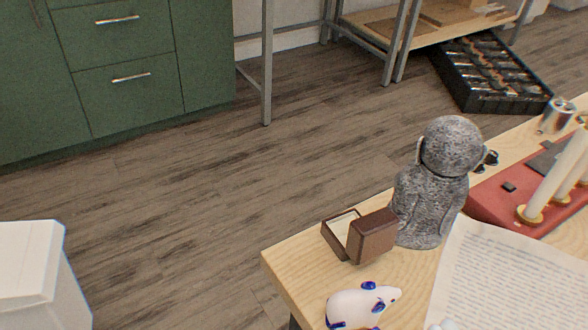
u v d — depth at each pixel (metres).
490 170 0.698
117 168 1.866
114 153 1.944
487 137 2.239
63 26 1.514
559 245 0.580
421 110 2.407
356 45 3.039
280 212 1.724
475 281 0.524
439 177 0.482
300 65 2.742
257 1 2.563
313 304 0.486
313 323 0.468
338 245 0.525
